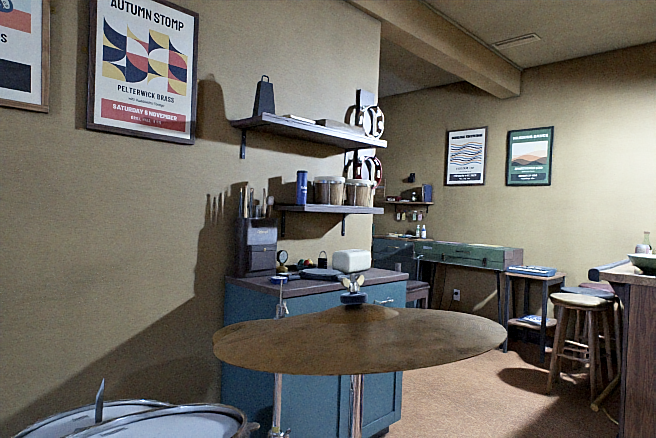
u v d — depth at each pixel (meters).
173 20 1.691
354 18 2.467
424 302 4.082
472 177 4.444
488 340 0.471
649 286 2.055
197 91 1.791
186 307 1.796
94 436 0.620
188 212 1.784
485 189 4.361
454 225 4.596
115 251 1.586
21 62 1.352
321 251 2.230
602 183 3.644
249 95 1.976
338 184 2.147
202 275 1.842
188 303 1.802
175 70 1.704
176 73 1.707
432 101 4.813
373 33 2.594
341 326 0.516
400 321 0.526
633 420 2.094
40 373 1.436
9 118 1.349
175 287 1.758
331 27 2.337
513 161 4.152
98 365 1.562
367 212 2.253
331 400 1.872
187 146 1.769
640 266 2.190
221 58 1.865
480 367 3.309
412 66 4.165
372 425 2.077
